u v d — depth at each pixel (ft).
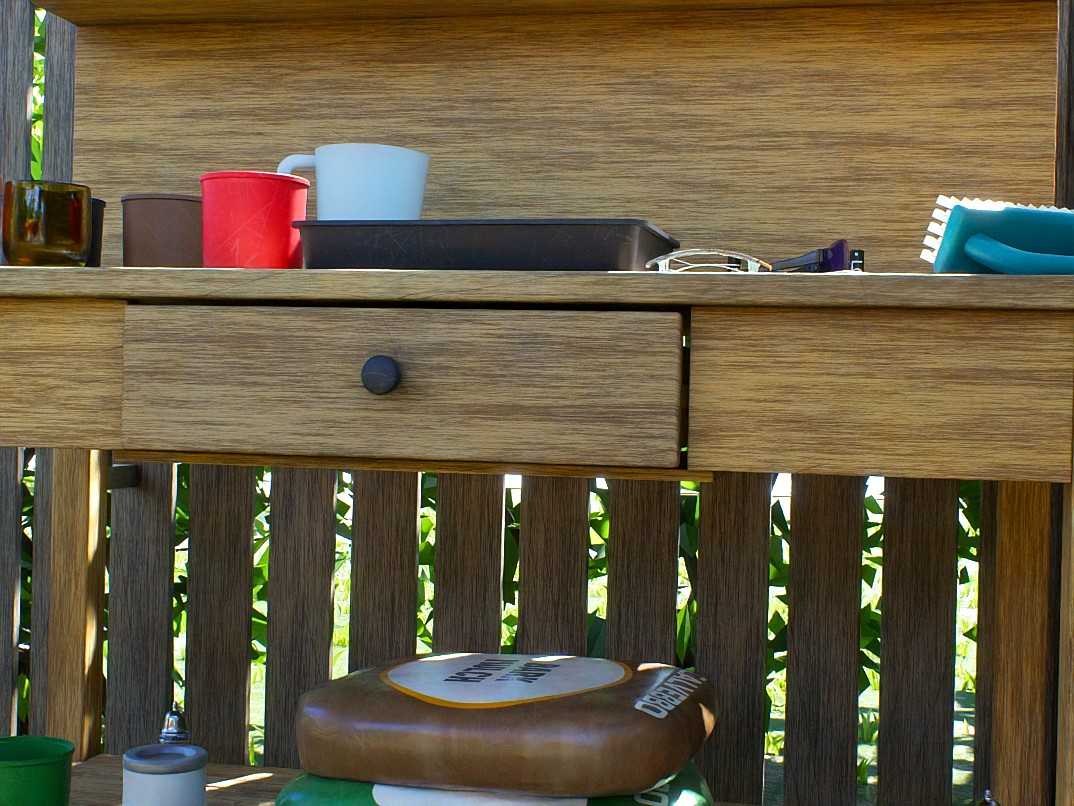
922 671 6.059
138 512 6.735
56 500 5.994
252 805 5.403
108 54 6.066
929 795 6.051
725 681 6.211
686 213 5.599
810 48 5.512
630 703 4.417
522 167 5.724
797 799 6.154
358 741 4.504
